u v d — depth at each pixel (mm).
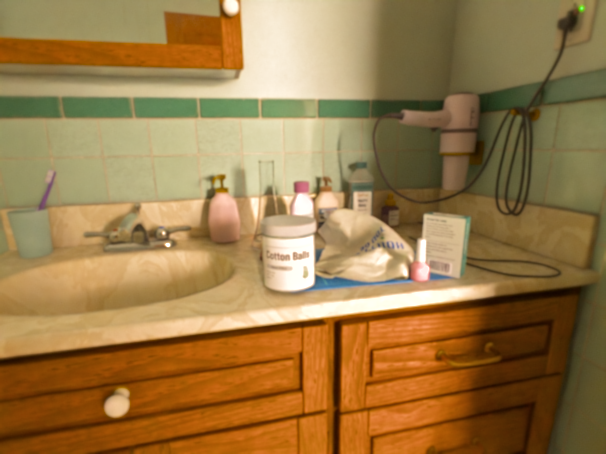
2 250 833
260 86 877
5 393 451
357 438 600
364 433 601
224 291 568
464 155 848
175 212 885
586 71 624
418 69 955
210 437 535
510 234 790
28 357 461
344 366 557
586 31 614
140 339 465
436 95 985
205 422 526
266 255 546
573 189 655
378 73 934
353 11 882
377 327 553
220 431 542
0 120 770
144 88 822
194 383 509
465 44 916
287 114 897
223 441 542
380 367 576
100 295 757
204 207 898
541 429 700
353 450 604
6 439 472
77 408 479
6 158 790
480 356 619
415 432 629
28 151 795
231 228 840
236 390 527
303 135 923
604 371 623
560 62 670
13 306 639
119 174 848
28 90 774
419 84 966
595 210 619
